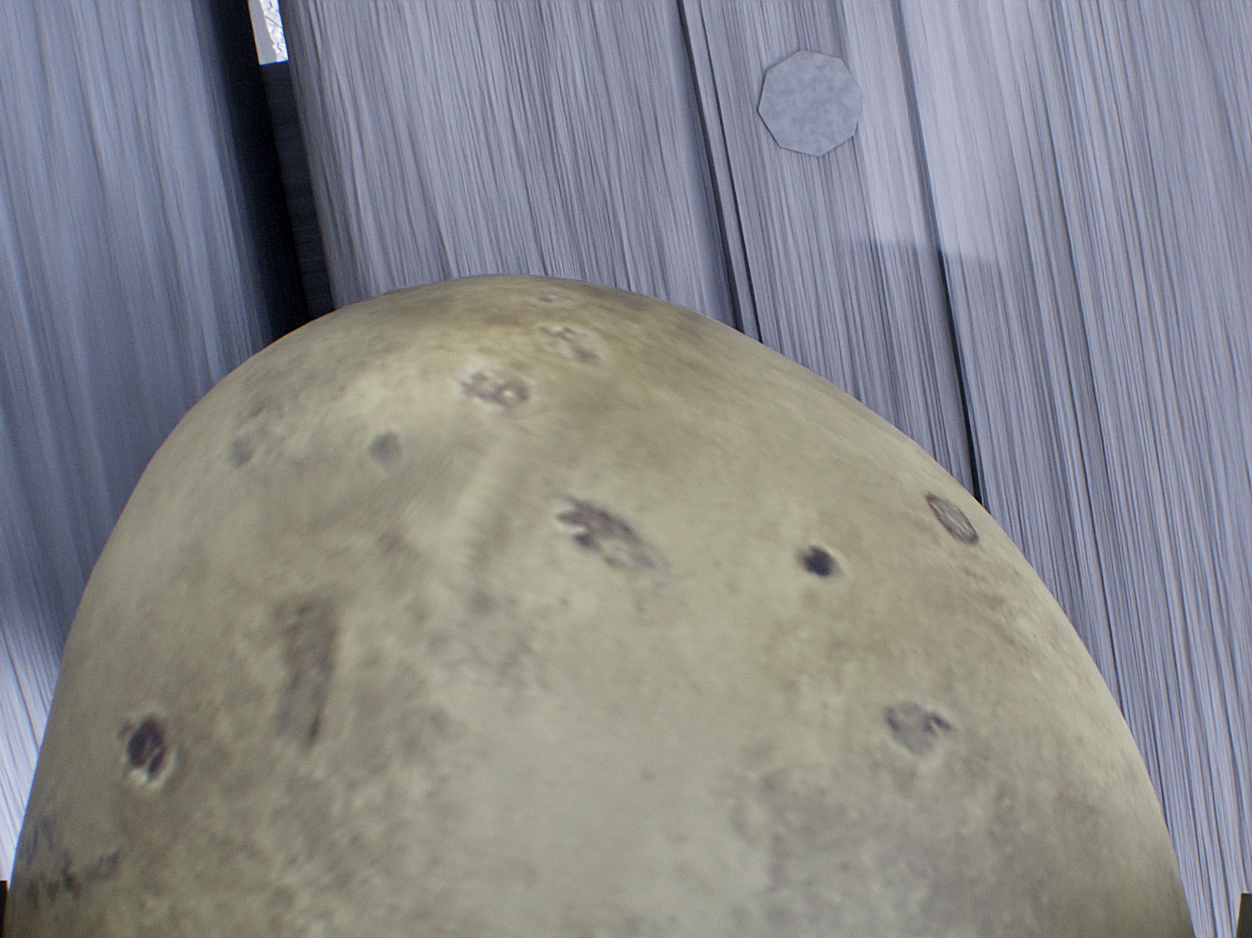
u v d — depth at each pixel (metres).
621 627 0.077
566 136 0.132
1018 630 0.089
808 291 0.136
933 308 0.137
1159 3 0.135
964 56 0.134
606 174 0.133
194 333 0.131
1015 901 0.078
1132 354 0.139
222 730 0.078
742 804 0.075
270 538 0.081
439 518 0.079
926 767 0.078
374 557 0.079
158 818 0.077
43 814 0.084
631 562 0.079
